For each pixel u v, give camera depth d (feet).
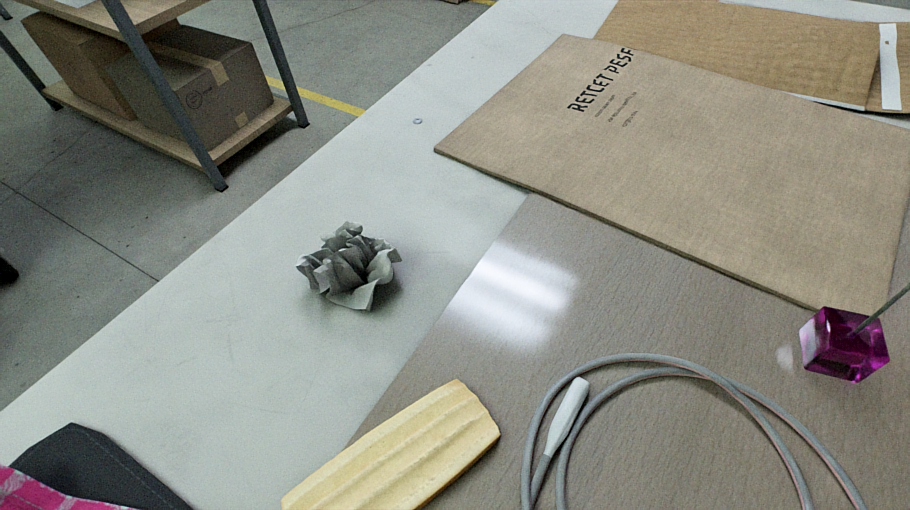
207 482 0.733
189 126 4.928
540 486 0.699
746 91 1.291
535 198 1.080
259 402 0.811
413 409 0.753
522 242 0.998
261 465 0.745
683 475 0.700
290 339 0.886
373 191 1.134
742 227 0.983
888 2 5.932
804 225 0.979
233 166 5.870
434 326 0.879
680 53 1.435
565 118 1.252
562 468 0.700
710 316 0.866
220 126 5.554
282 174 5.732
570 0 1.735
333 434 0.771
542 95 1.336
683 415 0.755
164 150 5.631
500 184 1.129
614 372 0.806
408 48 7.549
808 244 0.947
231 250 1.034
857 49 1.307
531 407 0.774
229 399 0.817
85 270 4.904
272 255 1.020
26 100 7.048
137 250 5.049
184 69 5.216
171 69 5.226
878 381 0.777
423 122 1.301
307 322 0.908
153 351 0.883
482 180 1.141
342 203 1.112
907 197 1.015
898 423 0.734
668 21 1.565
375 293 0.944
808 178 1.065
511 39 1.572
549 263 0.960
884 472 0.691
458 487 0.703
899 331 0.831
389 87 6.852
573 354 0.830
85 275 4.862
